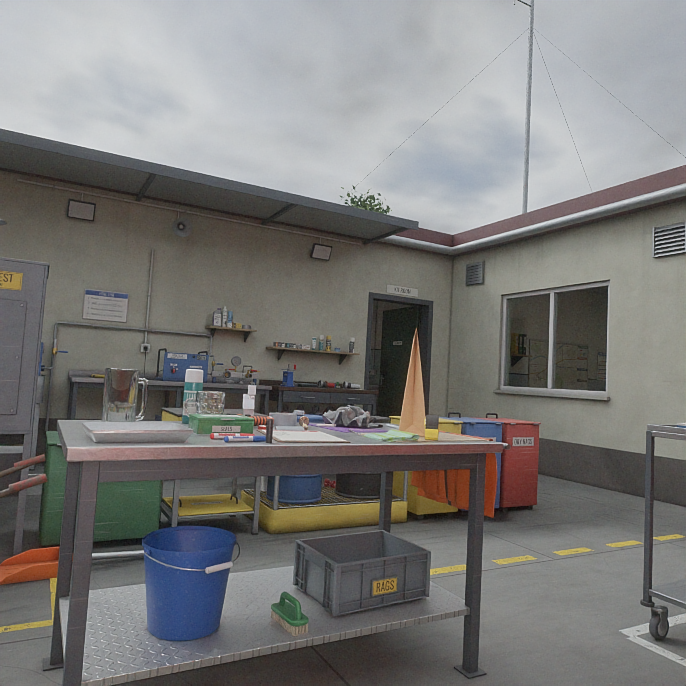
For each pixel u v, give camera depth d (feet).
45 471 9.866
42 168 17.648
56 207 18.956
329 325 23.790
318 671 6.236
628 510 15.728
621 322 19.002
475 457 6.506
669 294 17.624
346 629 5.692
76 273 19.182
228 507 11.423
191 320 21.005
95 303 19.412
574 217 20.168
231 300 21.772
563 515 14.649
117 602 6.033
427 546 11.209
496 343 24.108
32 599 7.696
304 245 23.353
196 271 21.157
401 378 27.927
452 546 11.305
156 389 18.403
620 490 18.530
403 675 6.252
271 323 22.534
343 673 6.223
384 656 6.657
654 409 17.747
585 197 20.227
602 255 19.864
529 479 15.027
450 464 6.327
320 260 23.688
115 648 5.052
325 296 23.745
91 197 19.490
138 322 20.097
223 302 21.616
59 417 18.788
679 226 17.394
